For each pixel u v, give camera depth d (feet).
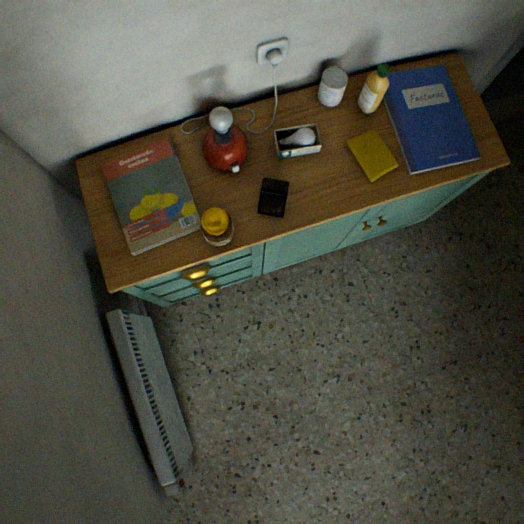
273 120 4.337
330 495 6.423
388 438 6.581
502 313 6.929
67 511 2.533
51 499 2.413
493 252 7.081
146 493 4.045
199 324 6.759
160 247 4.128
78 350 3.704
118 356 4.478
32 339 2.927
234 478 6.422
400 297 6.917
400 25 3.873
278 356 6.724
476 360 6.801
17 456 2.248
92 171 4.221
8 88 2.965
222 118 3.562
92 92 3.408
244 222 4.188
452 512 6.420
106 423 3.744
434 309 6.905
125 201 4.134
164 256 4.116
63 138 3.881
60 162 4.265
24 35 2.562
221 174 4.253
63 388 3.153
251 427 6.549
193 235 4.155
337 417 6.609
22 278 3.067
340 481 6.460
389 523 6.375
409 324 6.858
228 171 4.260
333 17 3.489
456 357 6.799
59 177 4.550
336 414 6.616
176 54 3.334
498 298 6.965
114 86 3.443
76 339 3.742
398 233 7.073
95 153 4.252
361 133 4.365
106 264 4.088
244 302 6.831
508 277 7.024
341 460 6.511
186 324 6.753
